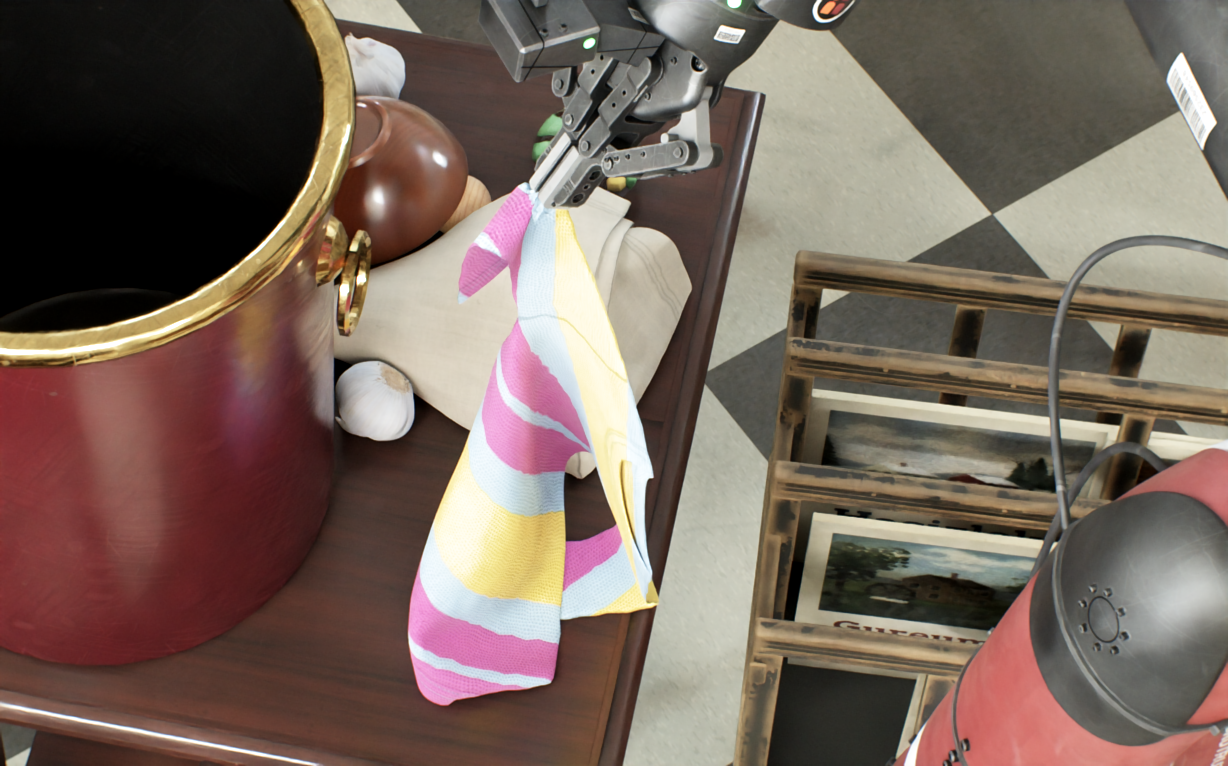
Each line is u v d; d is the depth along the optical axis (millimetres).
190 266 2121
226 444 1853
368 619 2034
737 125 2241
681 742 2693
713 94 1658
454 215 2158
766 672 2236
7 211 2063
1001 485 2428
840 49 3072
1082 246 2964
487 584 1968
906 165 3004
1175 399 2260
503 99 2246
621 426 1840
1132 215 2983
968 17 3096
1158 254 2962
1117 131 3032
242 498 1912
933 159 3009
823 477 2216
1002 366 2267
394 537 2065
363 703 2004
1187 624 1425
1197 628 1424
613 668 2022
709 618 2754
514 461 1898
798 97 3041
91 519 1861
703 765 2683
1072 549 1484
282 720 1997
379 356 2095
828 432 2387
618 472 1881
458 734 1995
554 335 1845
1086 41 3086
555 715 2004
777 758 2502
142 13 1939
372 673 2015
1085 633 1469
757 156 3005
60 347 1703
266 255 1735
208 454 1848
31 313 2139
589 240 2098
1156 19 1591
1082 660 1474
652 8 1630
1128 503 1458
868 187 2990
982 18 3096
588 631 2035
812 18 1596
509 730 1998
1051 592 1495
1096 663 1469
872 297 2928
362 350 2097
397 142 2126
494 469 1899
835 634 2194
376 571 2052
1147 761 1506
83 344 1704
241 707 2000
